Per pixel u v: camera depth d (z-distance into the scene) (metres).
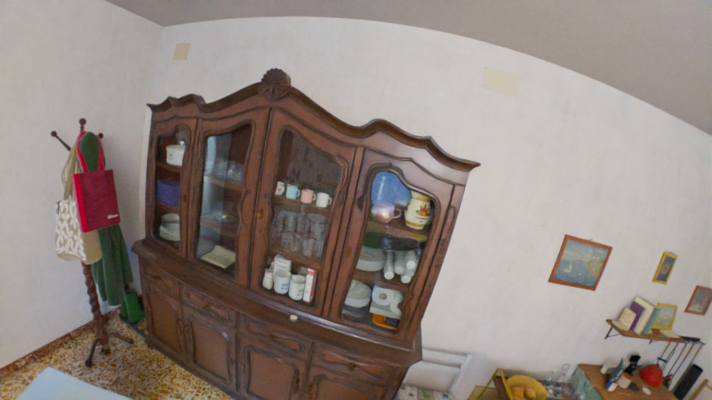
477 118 1.314
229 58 1.607
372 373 1.166
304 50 1.483
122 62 1.485
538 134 1.237
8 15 0.653
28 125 0.948
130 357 1.482
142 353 1.571
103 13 1.187
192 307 1.396
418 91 1.370
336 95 1.477
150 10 1.383
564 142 1.201
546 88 1.187
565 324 1.304
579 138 1.172
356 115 1.467
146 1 1.240
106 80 1.407
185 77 1.715
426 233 1.181
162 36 1.736
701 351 0.975
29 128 0.959
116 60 1.430
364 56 1.409
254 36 1.544
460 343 1.493
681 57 0.554
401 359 1.113
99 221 1.171
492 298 1.411
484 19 1.017
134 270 2.034
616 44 0.727
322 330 1.239
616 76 0.945
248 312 1.235
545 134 1.226
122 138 1.693
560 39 0.907
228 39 1.592
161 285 1.438
